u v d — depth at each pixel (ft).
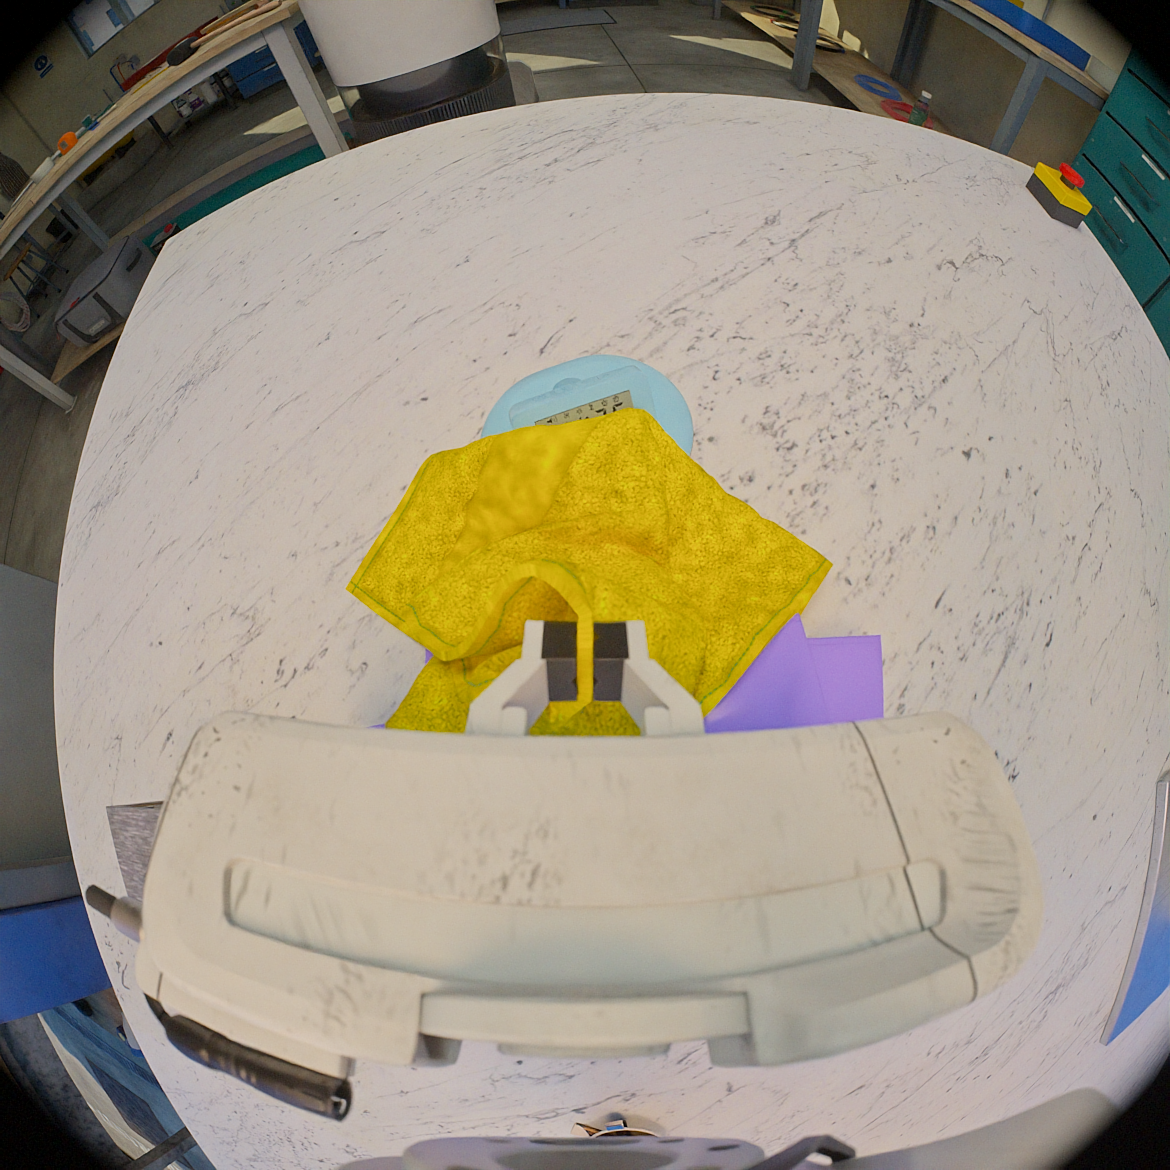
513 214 1.178
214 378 1.148
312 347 1.125
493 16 1.207
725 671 0.732
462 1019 0.179
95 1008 1.924
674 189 1.165
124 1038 1.782
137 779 0.903
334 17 0.902
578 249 1.123
